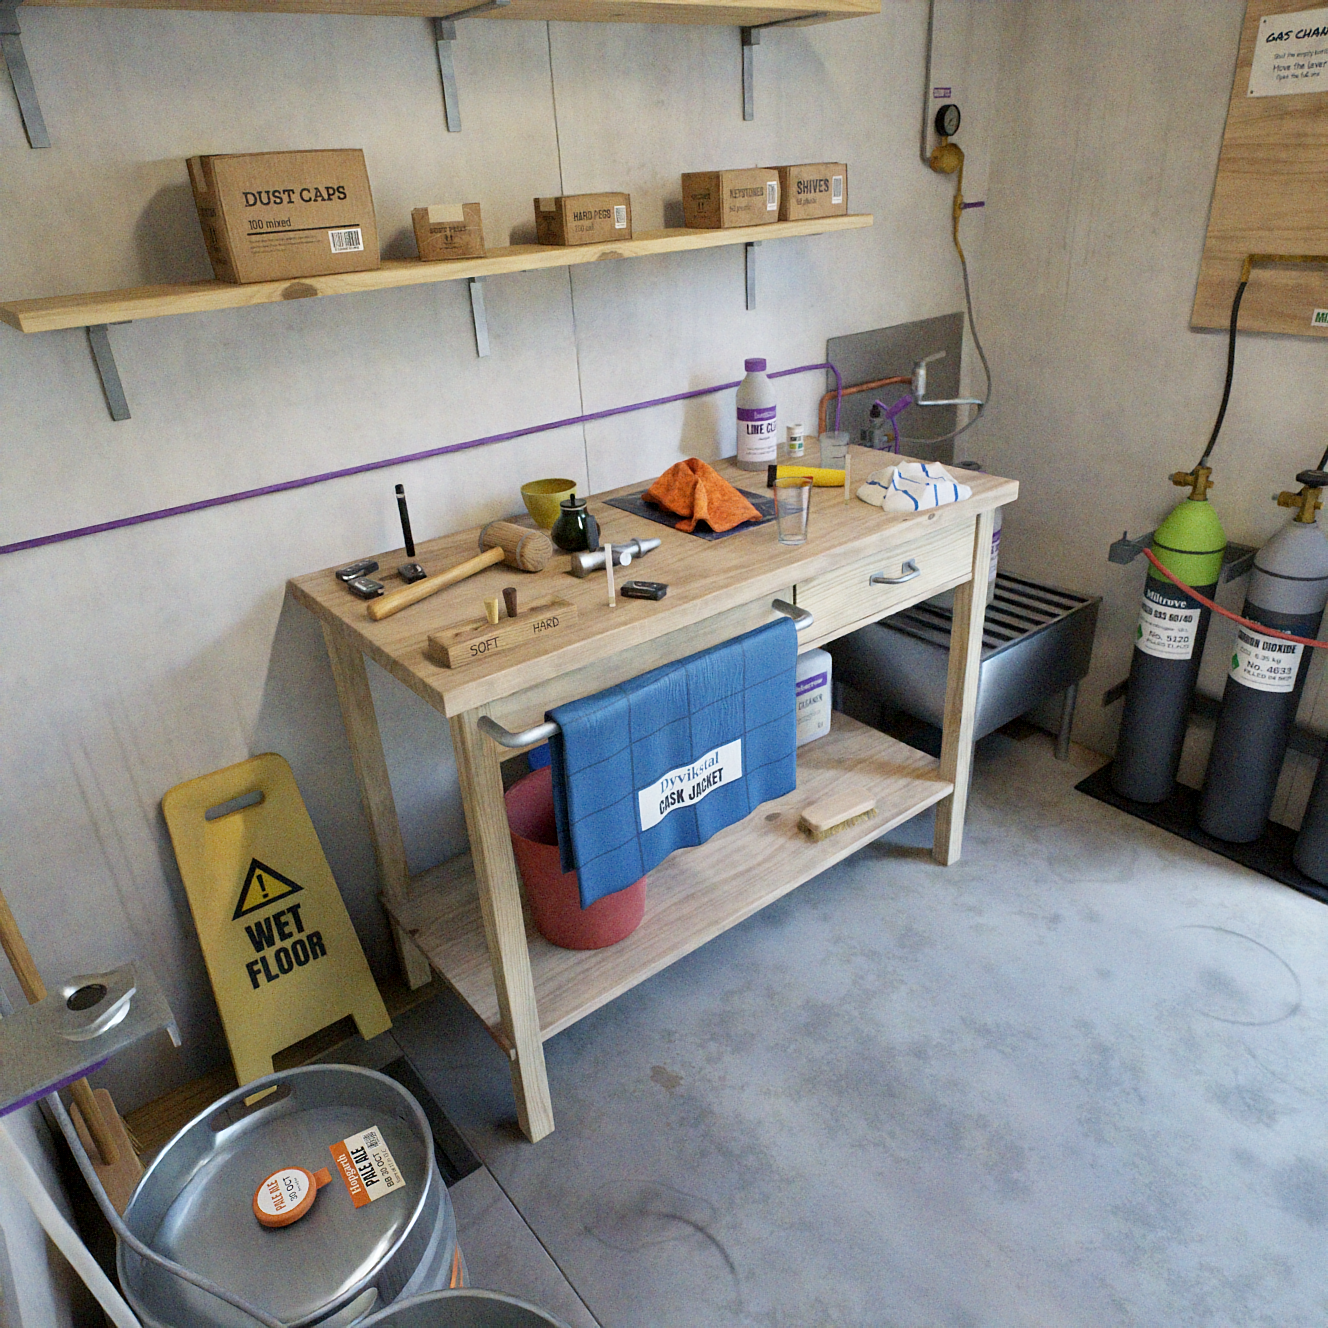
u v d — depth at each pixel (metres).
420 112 1.519
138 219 1.341
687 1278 1.456
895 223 2.217
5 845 1.497
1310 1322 1.354
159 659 1.547
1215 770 2.208
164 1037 1.765
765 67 1.874
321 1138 1.290
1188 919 2.057
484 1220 1.554
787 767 1.592
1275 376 2.013
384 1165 1.250
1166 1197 1.525
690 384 2.011
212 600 1.567
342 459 1.621
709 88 1.815
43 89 1.235
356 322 1.563
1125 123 2.083
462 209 1.425
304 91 1.413
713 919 1.810
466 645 1.297
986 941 2.034
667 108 1.775
